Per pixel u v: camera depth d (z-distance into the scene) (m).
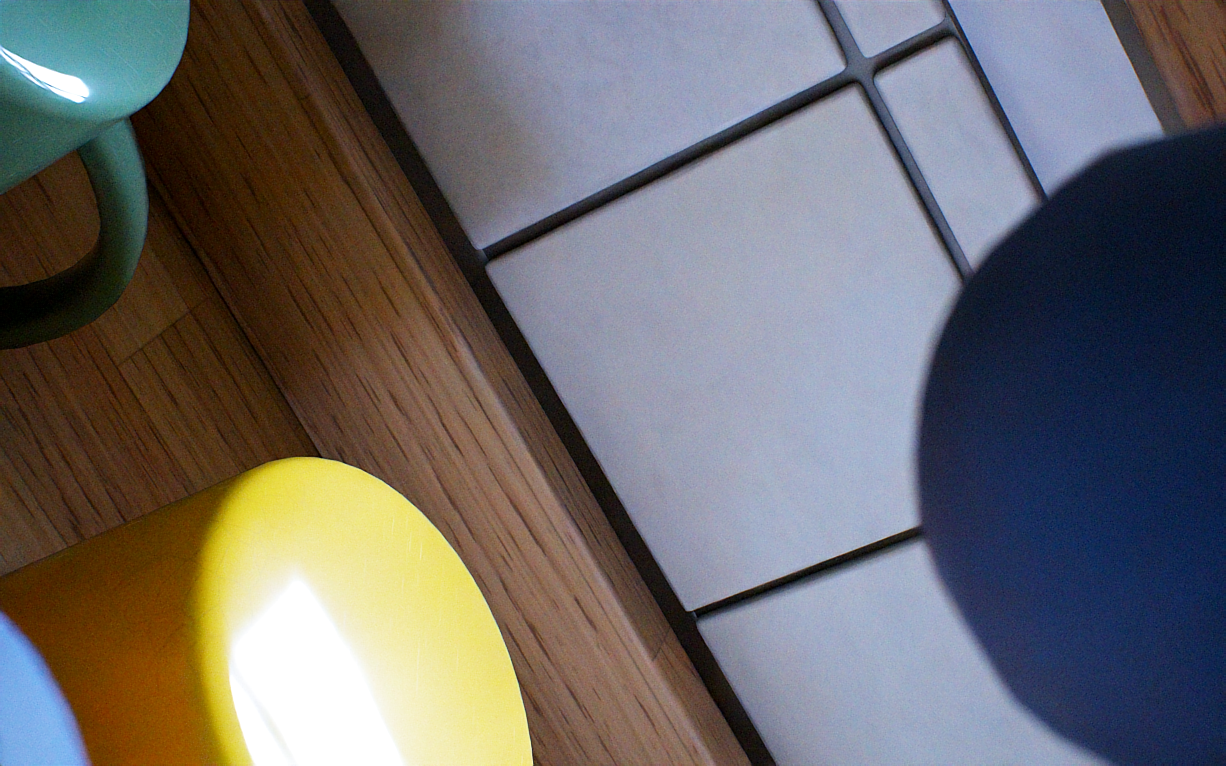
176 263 0.432
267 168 0.424
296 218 0.427
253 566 0.261
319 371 0.441
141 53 0.285
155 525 0.271
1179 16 0.355
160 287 0.423
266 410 0.440
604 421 0.449
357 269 0.427
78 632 0.261
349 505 0.286
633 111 0.418
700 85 0.411
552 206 0.432
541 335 0.445
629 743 0.457
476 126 0.430
